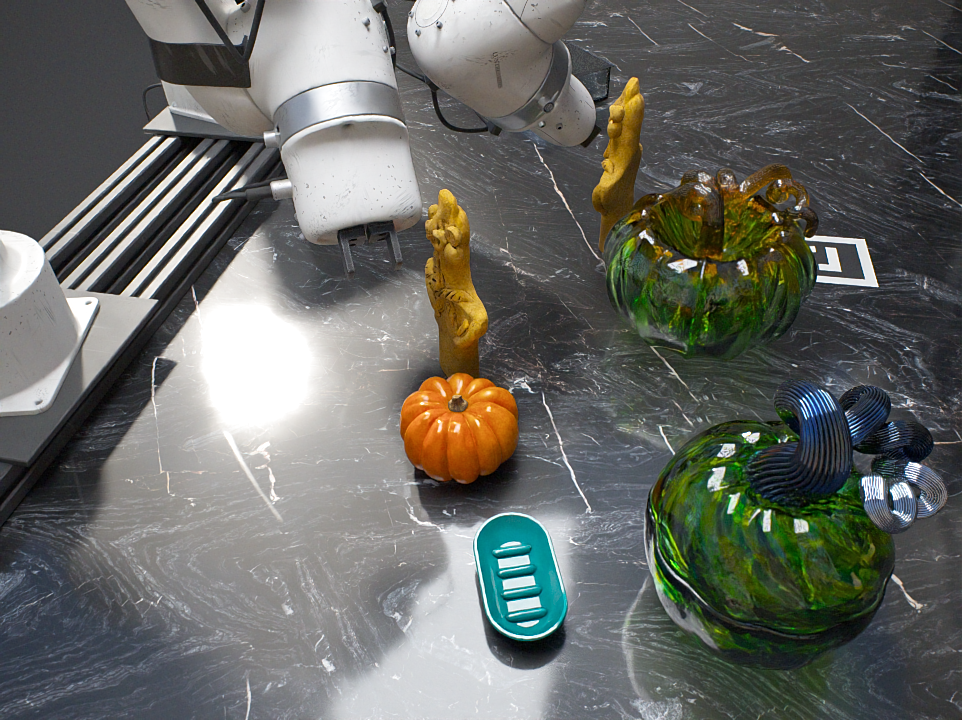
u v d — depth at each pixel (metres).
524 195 0.837
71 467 0.579
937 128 0.916
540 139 0.927
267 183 0.511
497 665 0.458
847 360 0.636
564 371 0.637
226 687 0.453
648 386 0.621
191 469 0.574
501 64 0.541
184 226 0.757
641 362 0.642
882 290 0.700
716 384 0.620
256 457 0.580
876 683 0.443
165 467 0.576
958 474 0.548
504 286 0.722
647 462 0.565
